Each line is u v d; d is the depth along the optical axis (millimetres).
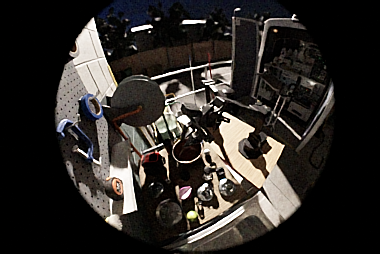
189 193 477
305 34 1340
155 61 8002
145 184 570
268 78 1608
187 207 460
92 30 471
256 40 1905
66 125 181
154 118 694
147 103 616
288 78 1951
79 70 329
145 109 630
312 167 1075
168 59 8386
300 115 1870
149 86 569
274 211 354
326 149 1195
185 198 459
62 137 154
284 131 1748
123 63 6906
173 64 8815
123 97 528
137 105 573
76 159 193
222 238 416
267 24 1666
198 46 8870
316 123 968
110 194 218
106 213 191
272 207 373
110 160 366
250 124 2023
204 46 9103
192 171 627
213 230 344
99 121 393
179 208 449
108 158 359
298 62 1873
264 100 2650
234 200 462
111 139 447
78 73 296
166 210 441
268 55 2254
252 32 1764
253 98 2774
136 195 461
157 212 420
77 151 196
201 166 649
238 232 430
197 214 405
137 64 7467
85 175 200
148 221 397
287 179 1084
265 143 817
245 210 395
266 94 2592
